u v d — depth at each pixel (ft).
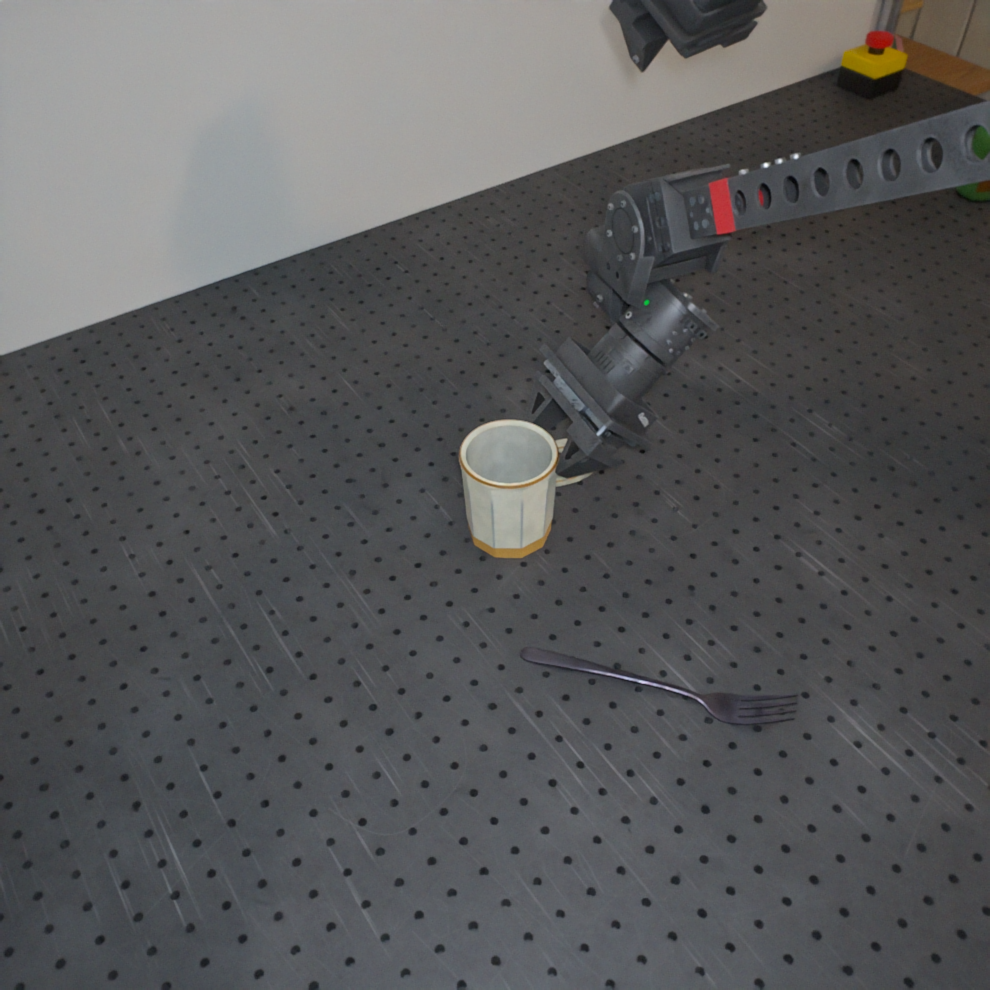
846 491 2.866
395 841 2.125
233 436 3.091
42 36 2.902
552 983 1.911
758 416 3.115
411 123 3.811
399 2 3.483
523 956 1.948
